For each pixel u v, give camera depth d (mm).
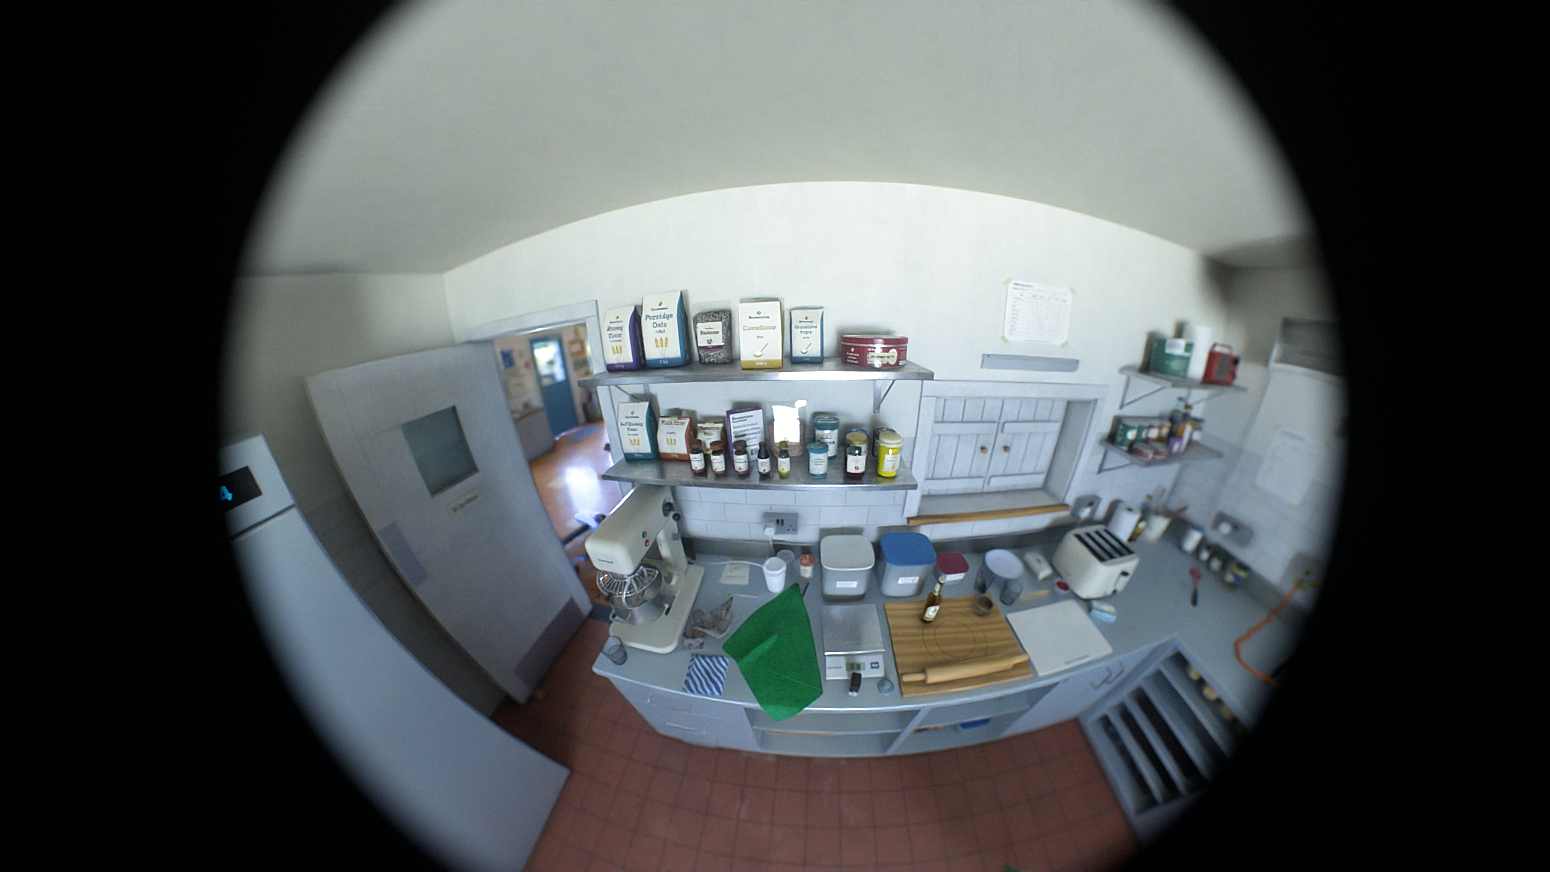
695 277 882
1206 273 606
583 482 3458
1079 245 703
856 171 678
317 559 241
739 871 501
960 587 983
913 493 1060
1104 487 990
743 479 833
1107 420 891
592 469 3804
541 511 1432
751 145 548
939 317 855
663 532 947
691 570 1114
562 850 447
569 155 457
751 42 260
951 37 220
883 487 779
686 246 849
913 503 1075
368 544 589
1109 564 720
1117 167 375
